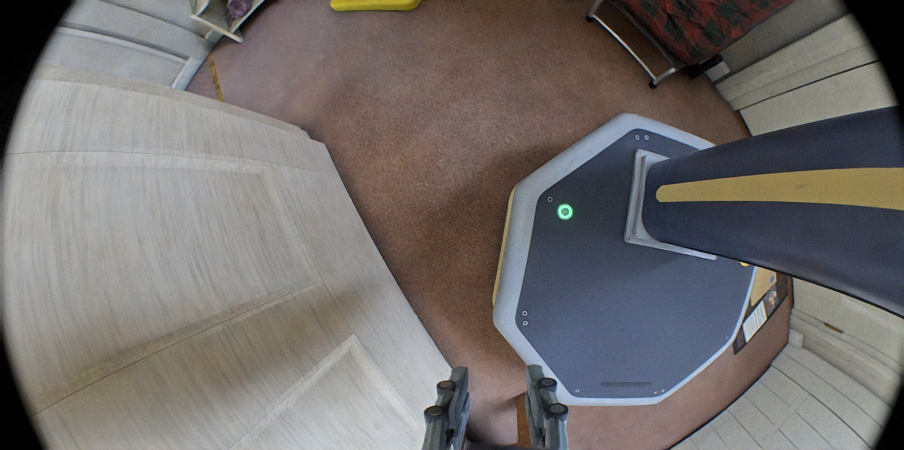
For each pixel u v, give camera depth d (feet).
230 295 0.776
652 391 1.089
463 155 1.883
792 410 0.841
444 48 1.756
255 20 1.923
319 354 1.020
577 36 1.570
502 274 1.166
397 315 1.824
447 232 1.989
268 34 1.934
